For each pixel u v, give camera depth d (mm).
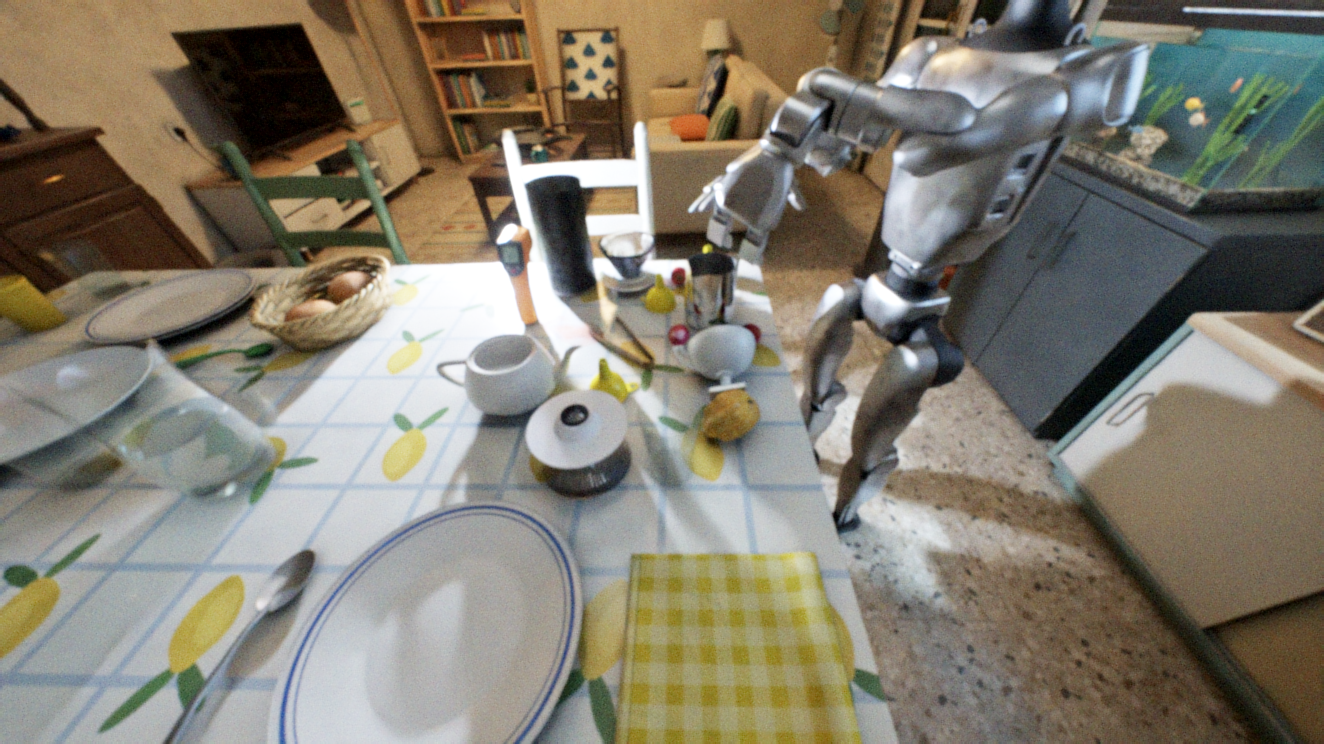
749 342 564
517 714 324
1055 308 1302
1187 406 950
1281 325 886
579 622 366
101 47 1934
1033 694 927
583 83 3619
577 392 511
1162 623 1020
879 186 3220
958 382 1654
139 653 379
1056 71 434
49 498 505
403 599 400
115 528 472
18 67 1690
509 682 346
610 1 3440
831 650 350
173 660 374
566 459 437
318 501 490
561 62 3551
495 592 402
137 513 486
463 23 3542
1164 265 1008
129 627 395
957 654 986
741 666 354
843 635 372
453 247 2694
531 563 415
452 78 3641
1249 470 847
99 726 341
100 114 1929
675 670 353
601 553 434
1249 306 1026
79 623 399
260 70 2452
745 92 2172
